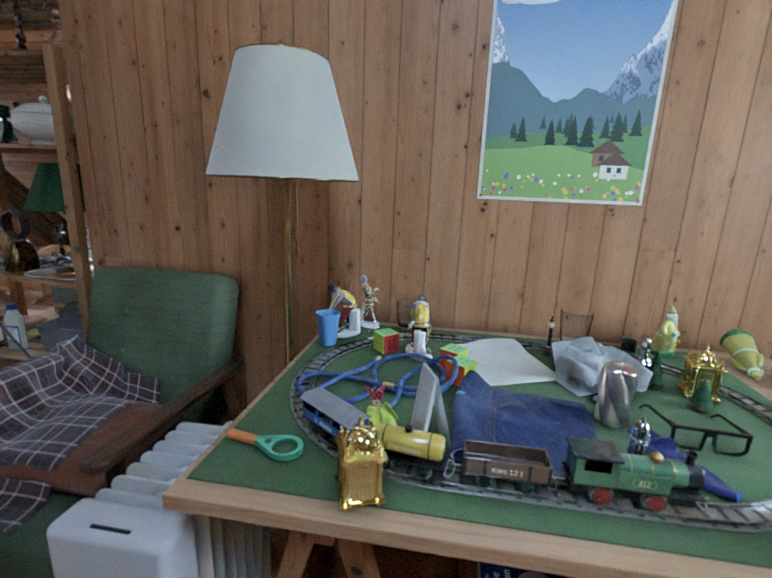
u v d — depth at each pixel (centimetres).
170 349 144.0
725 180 123.0
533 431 84.1
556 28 120.9
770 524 62.0
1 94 363.5
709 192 124.4
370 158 137.9
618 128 124.2
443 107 130.7
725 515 63.5
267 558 108.2
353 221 143.6
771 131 118.5
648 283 133.0
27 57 151.6
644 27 117.5
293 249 149.5
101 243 161.4
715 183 123.6
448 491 66.7
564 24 120.4
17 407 124.0
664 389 105.5
